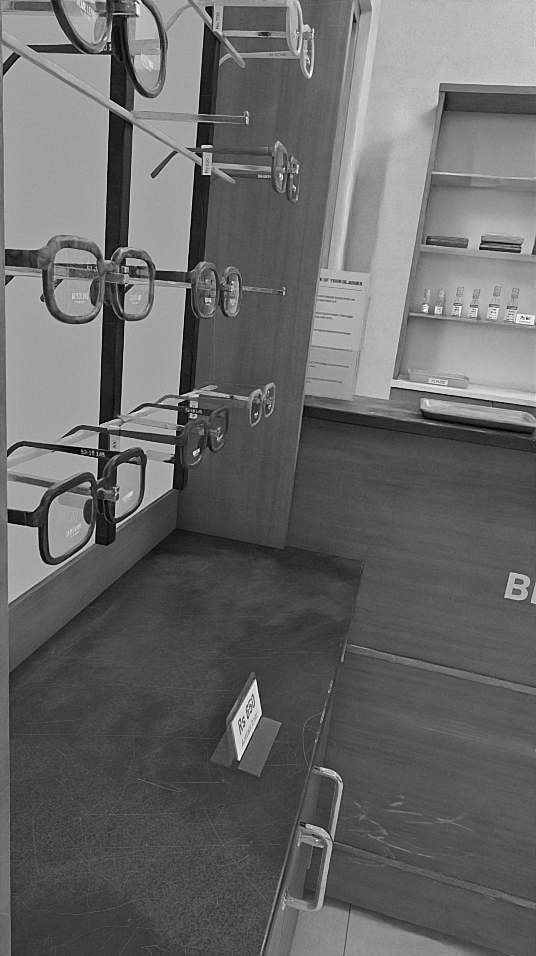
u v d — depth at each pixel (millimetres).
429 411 950
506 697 1035
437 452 963
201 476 976
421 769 1108
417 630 1044
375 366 2822
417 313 2714
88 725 554
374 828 1164
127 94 538
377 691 1091
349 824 1175
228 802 489
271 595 824
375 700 1097
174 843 448
